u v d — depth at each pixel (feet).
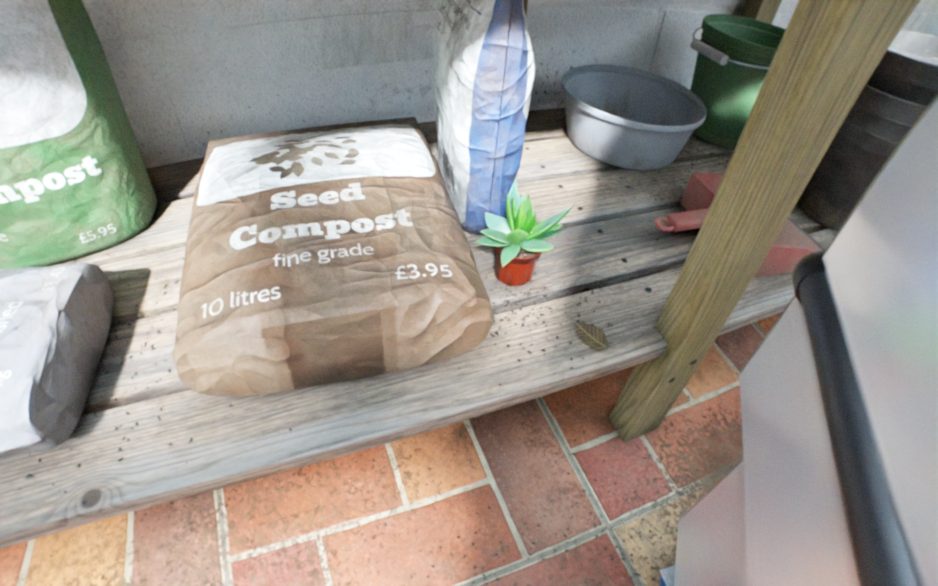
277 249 1.440
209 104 2.373
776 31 2.751
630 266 2.027
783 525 0.854
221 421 1.417
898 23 0.947
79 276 1.431
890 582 0.556
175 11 2.024
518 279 1.863
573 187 2.412
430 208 1.656
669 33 3.070
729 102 2.668
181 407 1.436
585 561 1.808
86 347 1.424
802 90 1.031
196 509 1.834
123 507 1.232
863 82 1.043
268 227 1.495
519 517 1.923
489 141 1.757
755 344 2.643
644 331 1.779
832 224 2.332
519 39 1.496
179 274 1.834
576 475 2.067
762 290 1.983
